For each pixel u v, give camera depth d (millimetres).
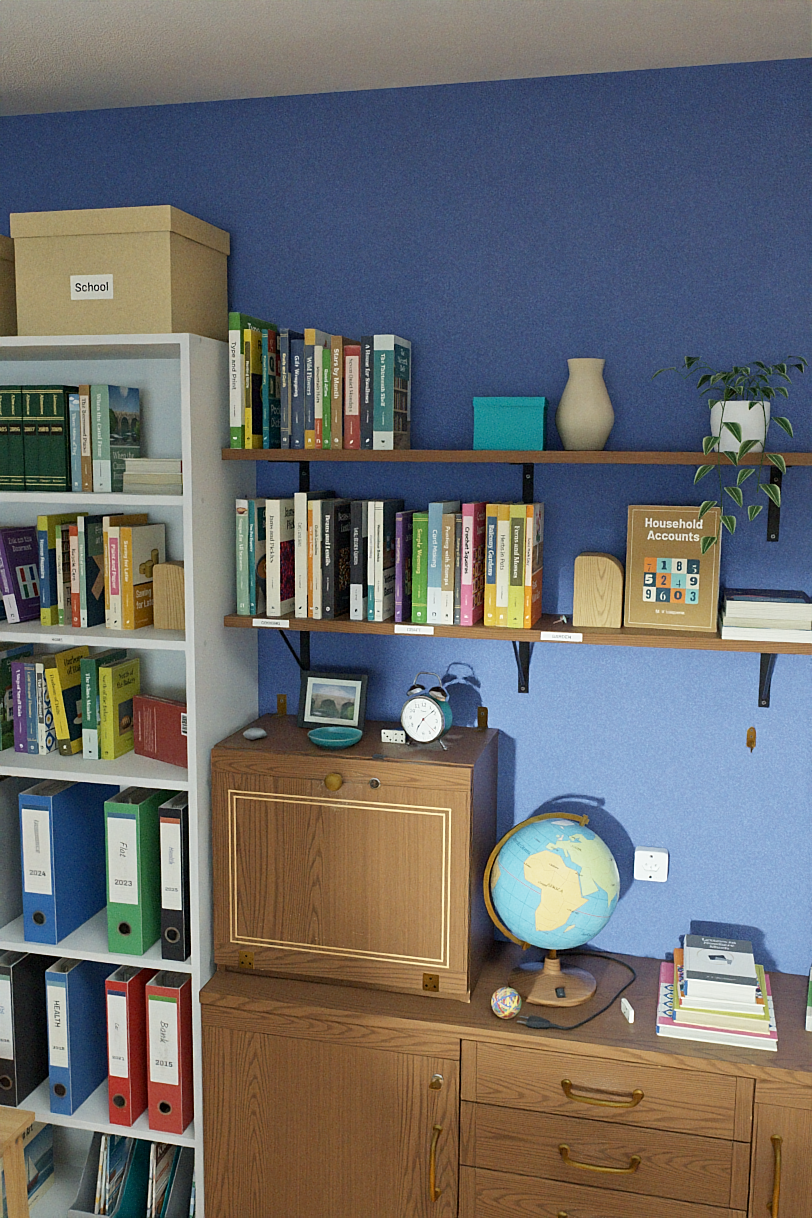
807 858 2234
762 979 2144
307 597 2207
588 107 2148
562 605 2286
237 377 2163
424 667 2375
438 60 2077
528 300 2223
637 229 2156
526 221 2204
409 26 1914
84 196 2422
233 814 2183
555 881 2056
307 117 2282
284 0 1809
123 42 2000
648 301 2168
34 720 2369
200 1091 2260
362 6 1831
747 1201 1988
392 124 2242
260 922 2199
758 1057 1950
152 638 2181
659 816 2295
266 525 2206
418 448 2316
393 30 1932
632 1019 2065
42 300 2151
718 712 2238
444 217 2241
